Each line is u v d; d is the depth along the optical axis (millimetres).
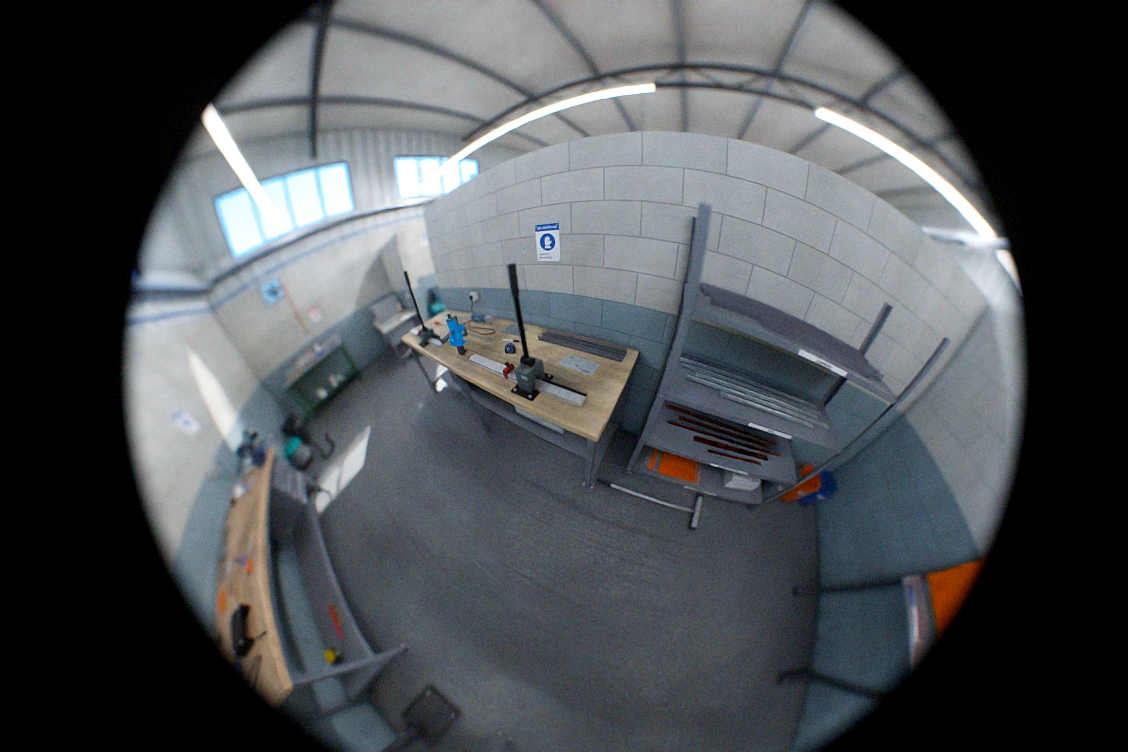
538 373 991
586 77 957
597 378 1067
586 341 1284
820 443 482
